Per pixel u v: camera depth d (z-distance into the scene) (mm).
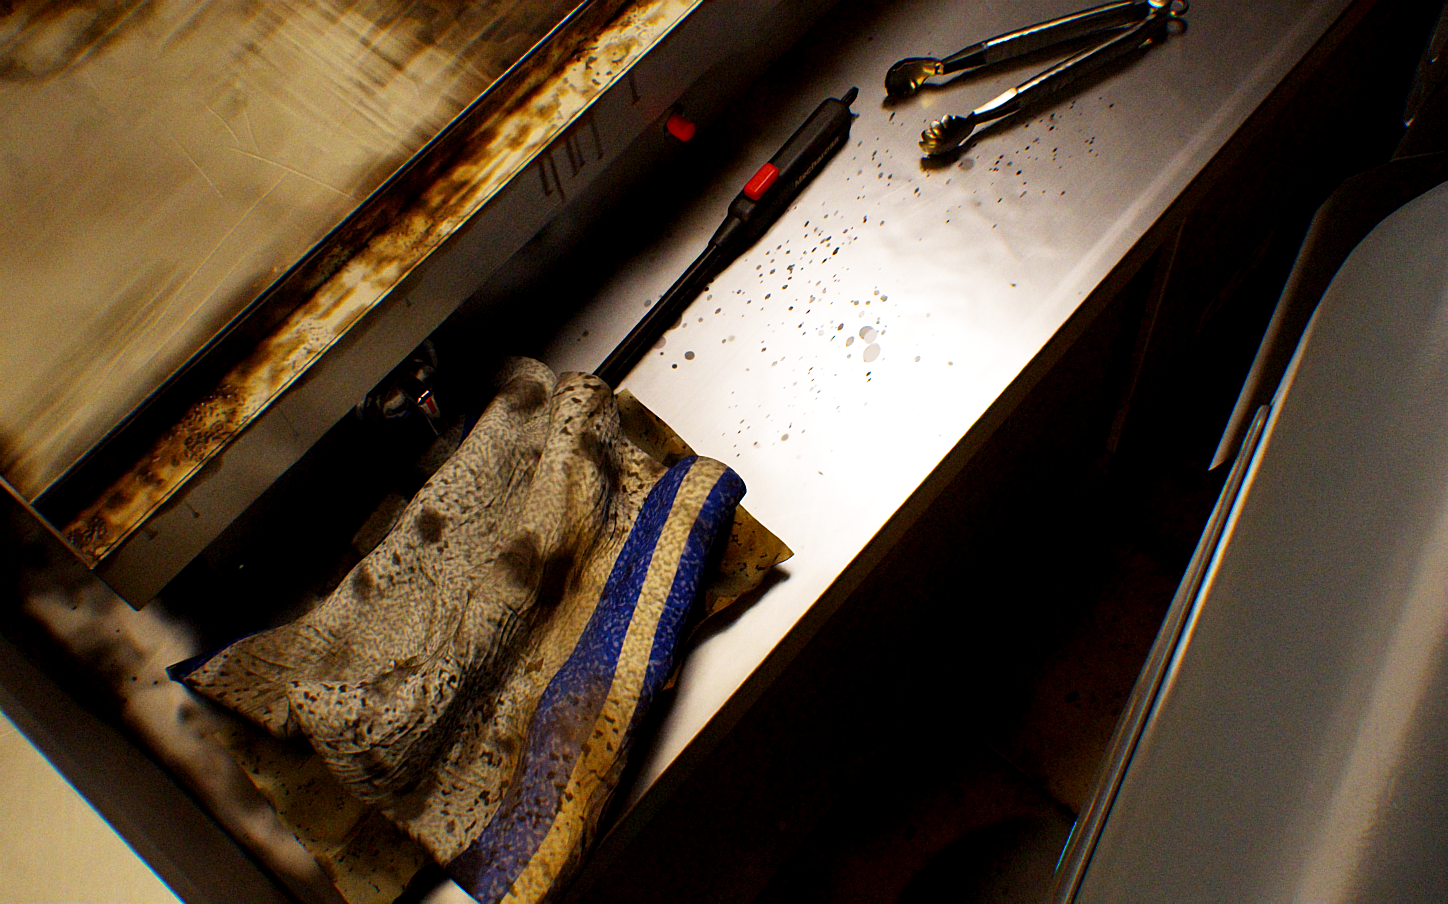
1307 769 159
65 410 780
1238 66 1013
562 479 844
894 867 1392
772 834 1353
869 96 1028
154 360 788
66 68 875
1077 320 955
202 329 793
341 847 825
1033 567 1437
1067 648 1464
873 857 1397
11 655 739
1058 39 1019
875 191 996
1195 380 1511
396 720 800
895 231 982
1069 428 1355
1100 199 979
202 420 801
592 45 885
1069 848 285
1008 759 1424
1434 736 156
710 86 978
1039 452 1320
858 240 981
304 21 875
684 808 1113
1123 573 1491
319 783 853
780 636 874
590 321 972
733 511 886
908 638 1351
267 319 813
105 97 864
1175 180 980
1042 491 1423
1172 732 176
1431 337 180
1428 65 294
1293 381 198
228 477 797
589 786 795
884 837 1404
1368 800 155
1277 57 1013
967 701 1450
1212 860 159
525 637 835
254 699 848
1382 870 151
